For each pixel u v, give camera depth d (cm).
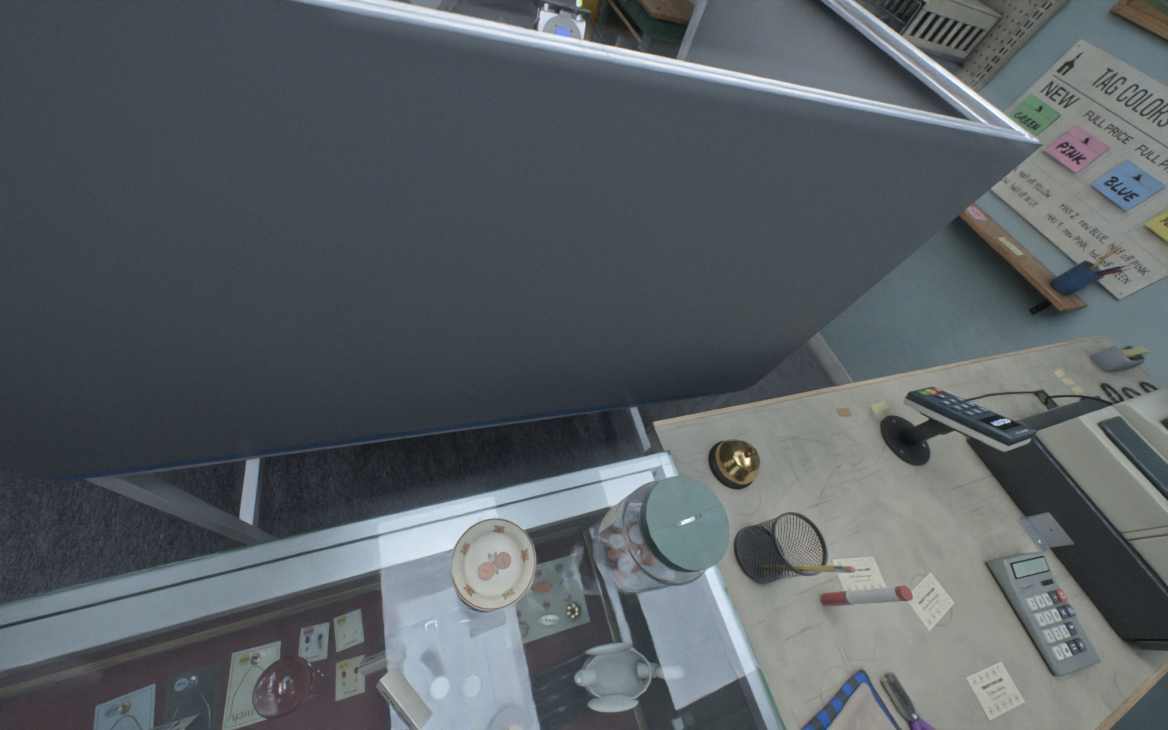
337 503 133.1
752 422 75.5
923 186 51.0
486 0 379.7
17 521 111.3
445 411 69.7
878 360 201.5
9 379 40.3
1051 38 136.3
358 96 27.6
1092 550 72.7
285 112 27.3
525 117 31.5
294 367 49.7
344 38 24.8
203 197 30.5
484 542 49.0
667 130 35.5
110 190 28.5
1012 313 154.0
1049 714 60.6
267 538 114.3
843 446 78.1
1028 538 77.8
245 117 26.9
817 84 76.7
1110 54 125.7
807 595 60.7
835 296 70.3
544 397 74.9
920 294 181.1
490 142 32.5
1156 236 121.6
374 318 46.1
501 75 28.7
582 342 61.9
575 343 61.7
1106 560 71.3
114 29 22.1
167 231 31.9
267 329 43.4
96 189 28.3
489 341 55.5
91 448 53.2
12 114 23.9
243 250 35.0
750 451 63.7
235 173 29.7
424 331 50.2
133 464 58.9
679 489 41.3
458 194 35.6
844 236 55.8
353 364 52.2
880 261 64.1
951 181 51.6
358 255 38.4
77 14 21.3
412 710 38.2
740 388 100.4
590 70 29.9
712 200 43.9
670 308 60.1
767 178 43.2
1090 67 128.8
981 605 67.5
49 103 23.9
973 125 46.8
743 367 87.5
